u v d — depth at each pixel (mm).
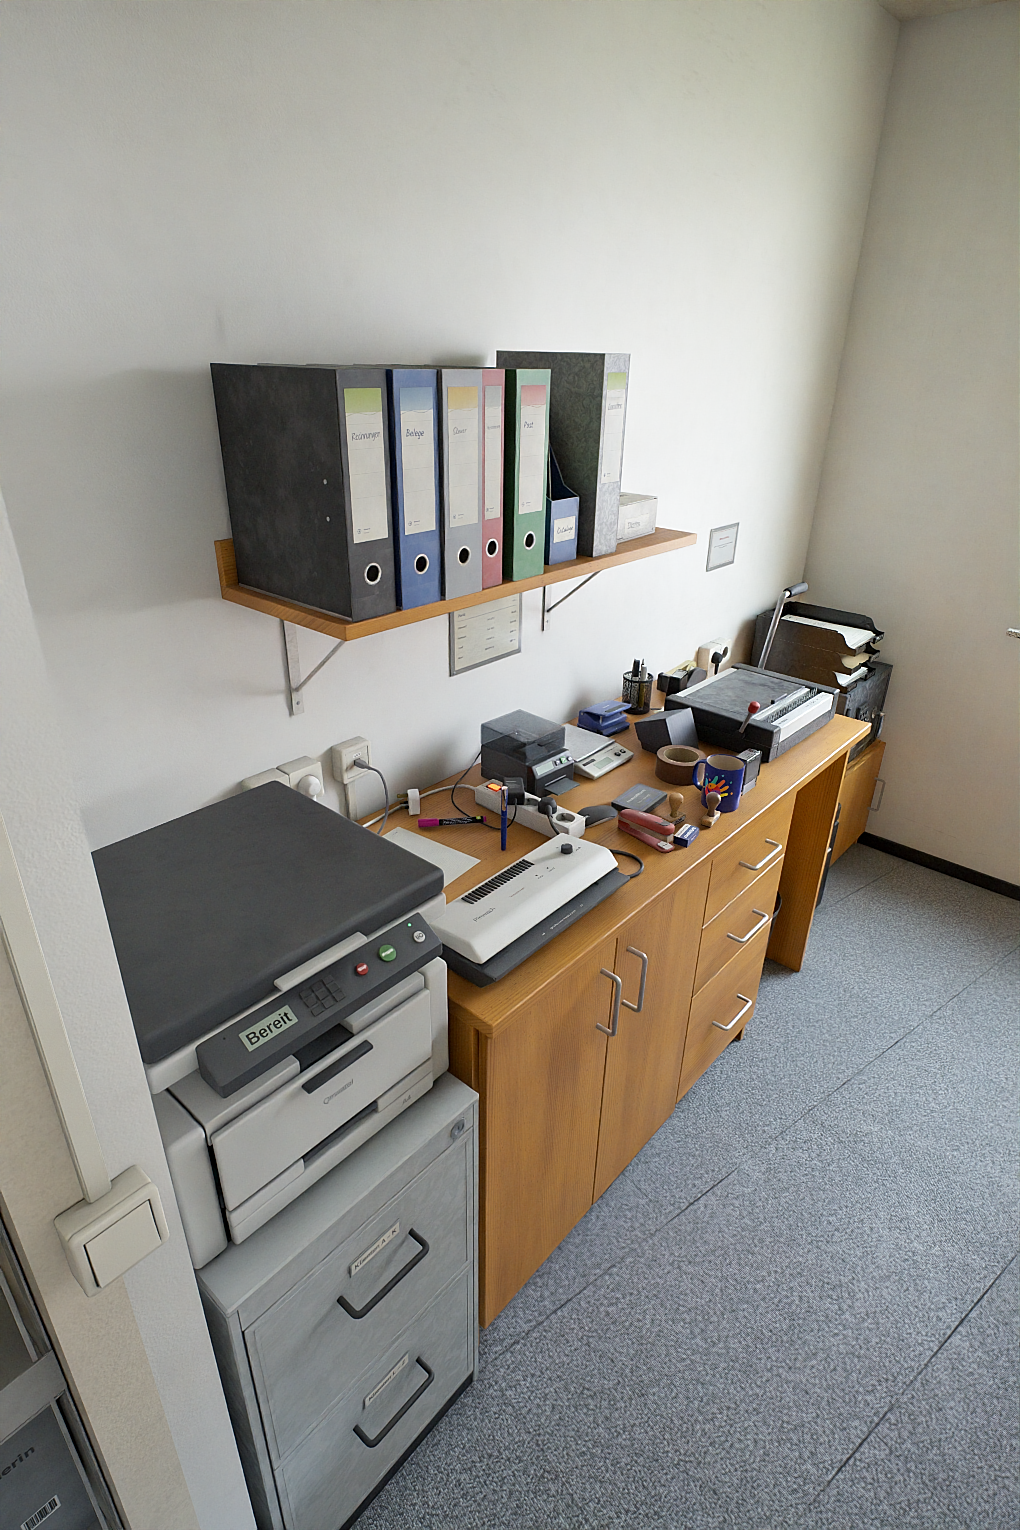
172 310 1147
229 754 1441
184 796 1399
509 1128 1381
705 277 2068
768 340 2397
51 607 1147
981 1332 1657
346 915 1001
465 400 1182
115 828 1321
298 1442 1145
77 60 981
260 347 1258
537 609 1969
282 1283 1008
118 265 1080
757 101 2007
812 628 2713
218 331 1203
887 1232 1843
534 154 1541
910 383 2688
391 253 1378
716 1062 2275
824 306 2592
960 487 2692
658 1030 1770
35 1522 935
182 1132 904
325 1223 1042
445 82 1356
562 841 1511
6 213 975
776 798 1829
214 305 1188
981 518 2682
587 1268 1755
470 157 1437
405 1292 1243
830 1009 2470
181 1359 854
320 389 1050
